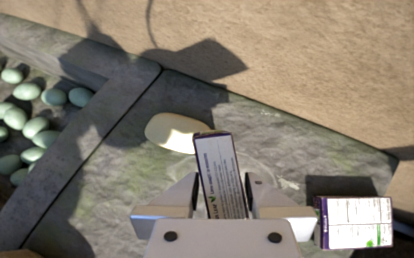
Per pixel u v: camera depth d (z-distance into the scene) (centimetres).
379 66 16.3
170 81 34.8
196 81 34.5
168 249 9.4
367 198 24.7
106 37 35.3
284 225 10.4
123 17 26.7
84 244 28.0
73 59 37.9
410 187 38.1
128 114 33.7
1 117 59.8
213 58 27.3
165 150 31.3
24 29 41.9
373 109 22.1
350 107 23.8
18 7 37.8
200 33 23.3
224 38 22.3
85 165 31.6
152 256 9.0
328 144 29.9
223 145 15.0
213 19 20.1
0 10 44.2
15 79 62.6
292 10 15.2
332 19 14.3
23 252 26.1
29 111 63.4
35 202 30.3
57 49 39.0
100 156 31.8
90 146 32.4
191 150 28.1
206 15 20.0
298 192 28.2
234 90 33.7
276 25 17.4
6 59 71.3
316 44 17.4
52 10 33.2
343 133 30.8
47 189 30.8
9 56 71.5
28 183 31.3
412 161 28.3
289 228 10.2
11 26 42.9
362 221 23.9
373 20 12.8
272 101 31.5
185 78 34.8
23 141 60.4
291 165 29.4
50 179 31.2
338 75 19.8
